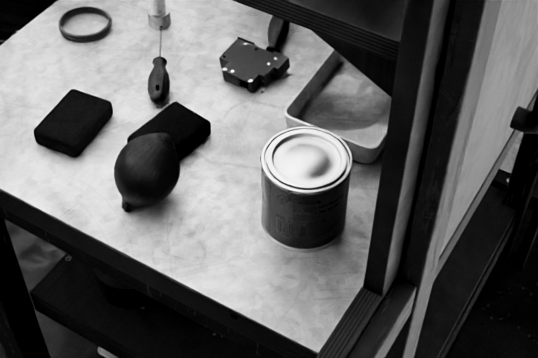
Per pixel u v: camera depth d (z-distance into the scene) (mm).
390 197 646
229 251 932
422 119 605
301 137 917
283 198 879
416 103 573
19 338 1355
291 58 1145
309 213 886
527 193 1859
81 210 966
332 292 899
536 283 1995
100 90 1098
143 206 971
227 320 900
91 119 1028
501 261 2036
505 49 789
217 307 893
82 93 1058
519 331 1908
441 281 1776
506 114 956
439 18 538
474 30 548
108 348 1307
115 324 1293
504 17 725
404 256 733
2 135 1042
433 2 514
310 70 1130
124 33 1175
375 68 654
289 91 1102
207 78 1116
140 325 1293
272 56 1108
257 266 919
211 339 1280
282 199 881
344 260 926
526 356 1865
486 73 752
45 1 1284
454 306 1735
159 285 929
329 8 595
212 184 995
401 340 814
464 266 1802
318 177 880
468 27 549
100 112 1038
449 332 1694
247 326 886
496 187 1951
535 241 2078
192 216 963
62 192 983
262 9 618
